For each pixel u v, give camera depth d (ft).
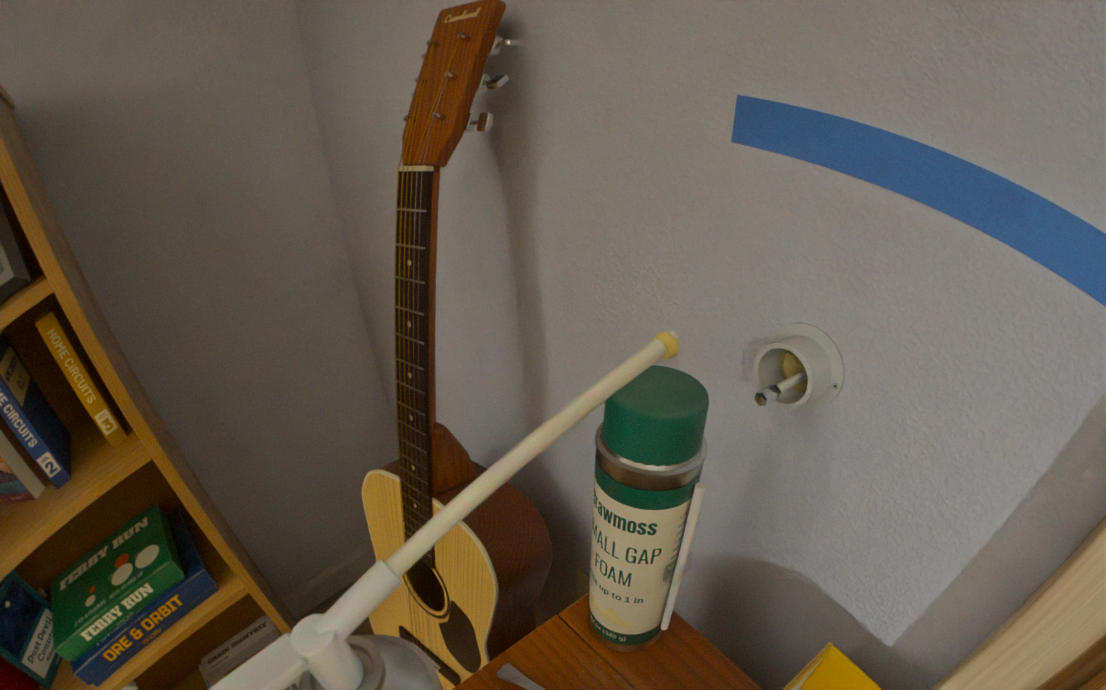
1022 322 0.605
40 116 0.699
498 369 2.062
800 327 0.982
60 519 1.538
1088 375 0.558
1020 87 0.298
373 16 0.919
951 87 0.380
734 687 1.377
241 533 3.244
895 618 1.291
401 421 1.717
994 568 0.959
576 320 1.526
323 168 1.866
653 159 0.915
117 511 2.388
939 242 0.626
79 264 1.374
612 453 0.903
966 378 0.768
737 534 1.618
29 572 2.119
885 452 1.031
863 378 0.957
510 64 0.889
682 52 0.634
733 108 0.688
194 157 1.384
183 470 2.105
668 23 0.584
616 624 1.322
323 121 1.588
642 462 0.879
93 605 2.064
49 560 2.193
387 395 3.260
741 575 1.724
